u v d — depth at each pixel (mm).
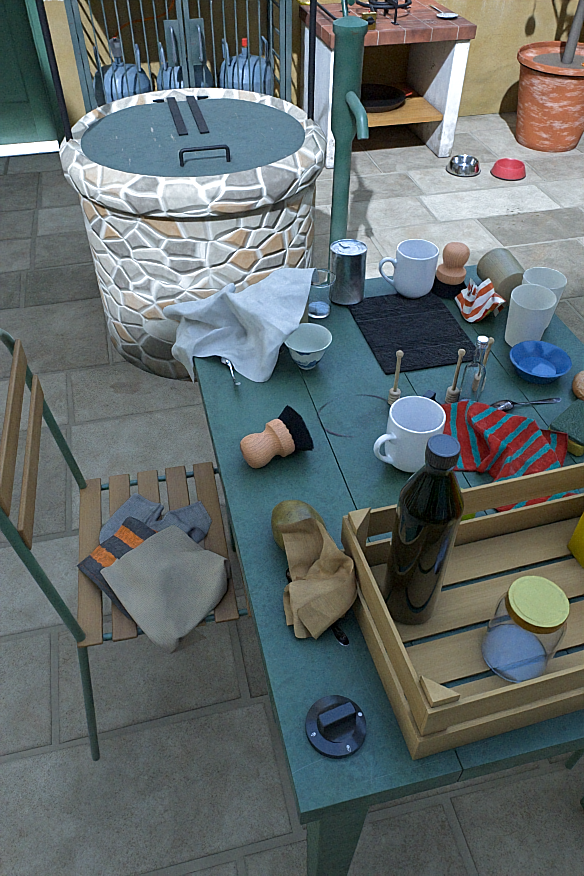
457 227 3233
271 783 1436
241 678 1608
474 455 1085
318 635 842
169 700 1565
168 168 1995
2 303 2753
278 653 840
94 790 1426
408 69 4010
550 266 2975
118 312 2327
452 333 1323
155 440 2182
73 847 1349
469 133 4111
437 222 3278
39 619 1716
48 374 2431
